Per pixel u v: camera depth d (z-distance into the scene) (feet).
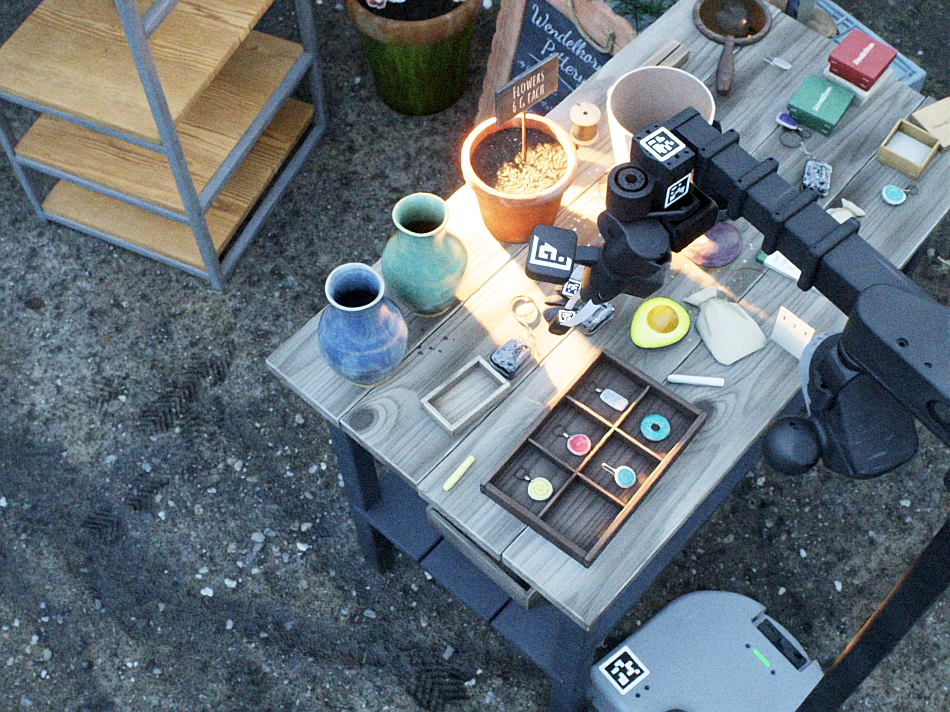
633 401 5.137
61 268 8.615
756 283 5.463
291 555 7.471
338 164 9.063
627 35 7.469
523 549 4.819
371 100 9.391
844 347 2.973
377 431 5.098
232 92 8.334
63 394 8.078
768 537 7.487
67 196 8.685
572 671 5.870
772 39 6.248
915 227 5.611
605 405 5.129
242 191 8.679
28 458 7.833
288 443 7.870
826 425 3.161
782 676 6.505
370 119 9.289
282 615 7.272
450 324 5.366
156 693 7.028
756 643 6.604
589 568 4.773
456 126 9.239
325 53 9.662
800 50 6.206
